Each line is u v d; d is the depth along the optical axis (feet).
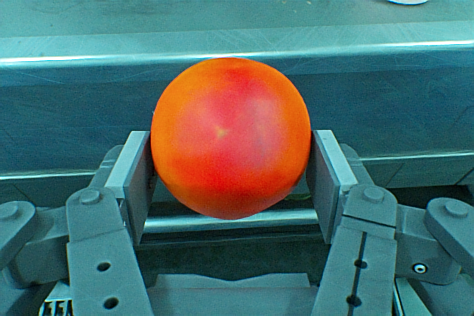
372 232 0.282
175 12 1.159
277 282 0.249
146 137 0.422
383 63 1.137
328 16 1.155
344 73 1.223
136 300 0.210
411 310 3.221
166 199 2.055
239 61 0.397
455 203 0.304
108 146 1.506
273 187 0.380
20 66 1.059
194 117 0.361
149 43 1.090
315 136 0.423
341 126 1.488
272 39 1.103
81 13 1.153
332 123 1.466
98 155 1.560
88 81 1.124
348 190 0.345
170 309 0.228
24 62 1.056
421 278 0.320
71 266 0.231
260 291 0.239
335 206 0.354
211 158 0.356
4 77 1.088
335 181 0.346
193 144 0.360
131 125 1.394
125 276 0.225
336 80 1.250
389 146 1.648
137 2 1.181
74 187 1.865
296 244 3.504
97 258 0.237
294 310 0.227
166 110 0.383
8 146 1.462
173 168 0.379
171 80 1.200
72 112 1.307
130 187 0.348
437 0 1.198
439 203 0.312
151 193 0.438
